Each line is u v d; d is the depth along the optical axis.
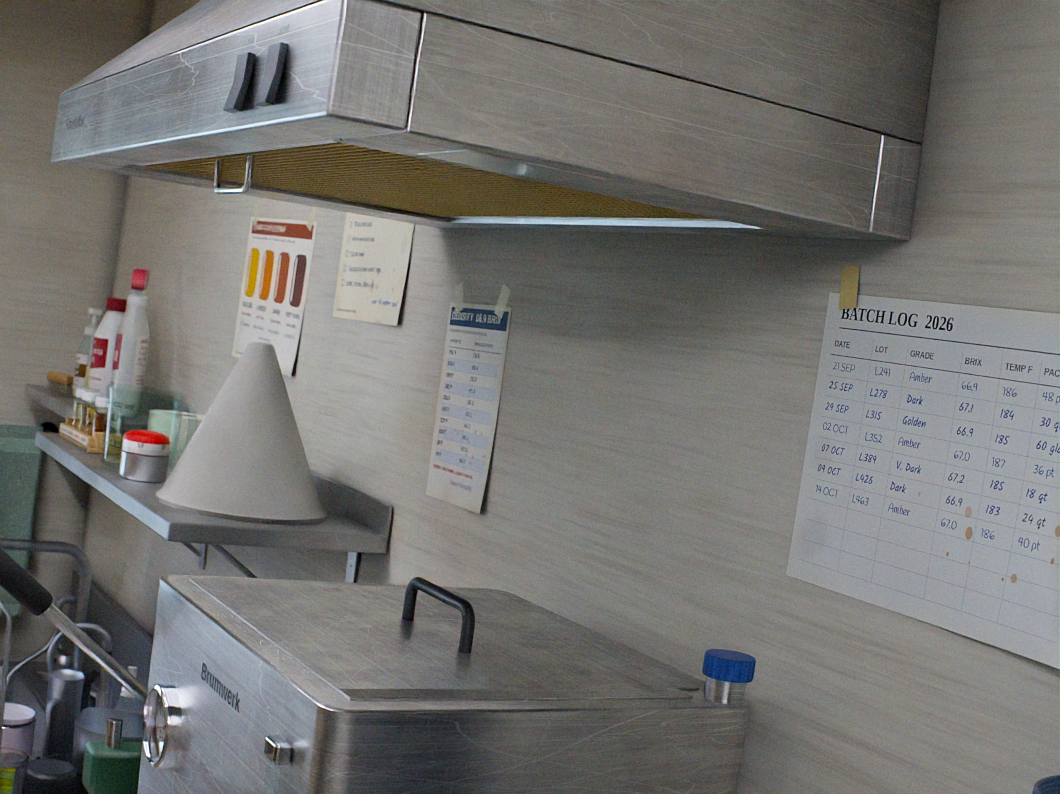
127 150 1.193
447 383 1.626
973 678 0.942
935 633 0.976
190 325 2.467
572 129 0.882
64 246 2.894
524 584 1.445
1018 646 0.908
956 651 0.958
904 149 1.019
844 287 1.086
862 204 1.005
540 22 0.862
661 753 1.009
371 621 1.145
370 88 0.813
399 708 0.910
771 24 0.948
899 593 1.008
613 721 0.985
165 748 1.111
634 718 0.994
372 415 1.791
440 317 1.658
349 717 0.886
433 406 1.651
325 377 1.931
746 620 1.149
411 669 1.008
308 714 0.904
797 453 1.117
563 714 0.964
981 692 0.935
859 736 1.028
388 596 1.257
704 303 1.236
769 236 1.170
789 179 0.970
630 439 1.312
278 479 1.696
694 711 1.019
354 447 1.828
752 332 1.177
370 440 1.789
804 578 1.095
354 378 1.848
